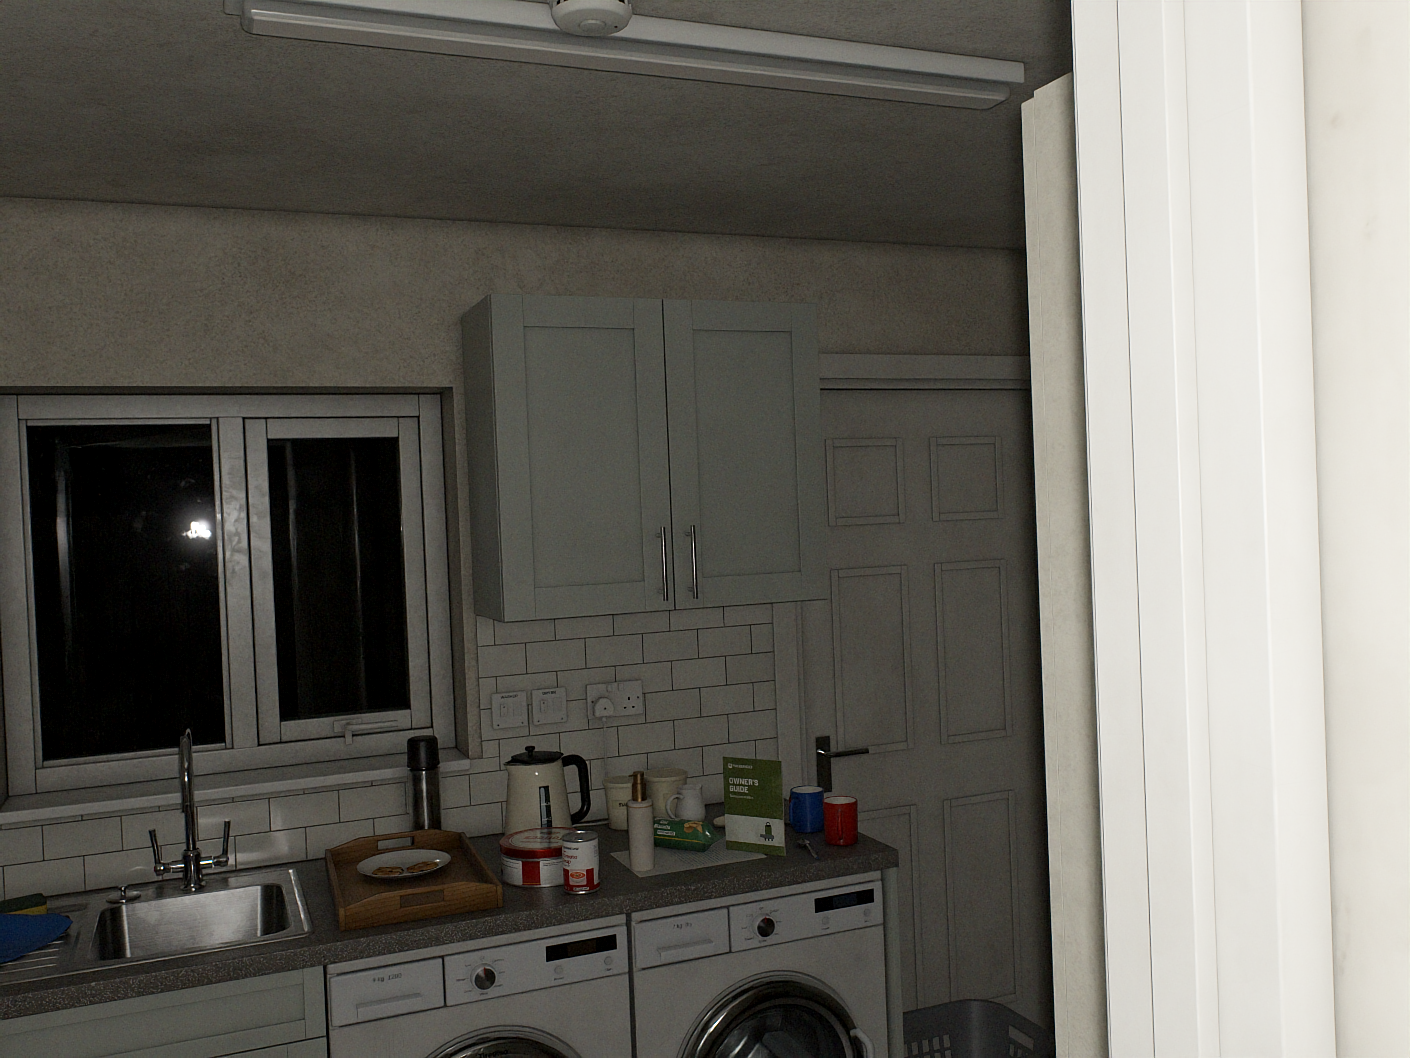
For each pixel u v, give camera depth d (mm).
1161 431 534
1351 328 495
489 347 2709
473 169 2547
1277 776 501
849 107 2248
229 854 2769
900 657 3482
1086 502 948
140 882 2699
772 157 2548
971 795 3572
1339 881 512
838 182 2766
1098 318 586
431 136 2318
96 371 2676
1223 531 520
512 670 3016
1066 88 949
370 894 2524
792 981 2660
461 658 3022
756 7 1783
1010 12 1839
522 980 2465
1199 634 530
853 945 2757
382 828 2897
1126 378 570
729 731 3237
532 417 2725
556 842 2605
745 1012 2604
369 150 2389
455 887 2401
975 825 3577
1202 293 525
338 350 2869
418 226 2940
